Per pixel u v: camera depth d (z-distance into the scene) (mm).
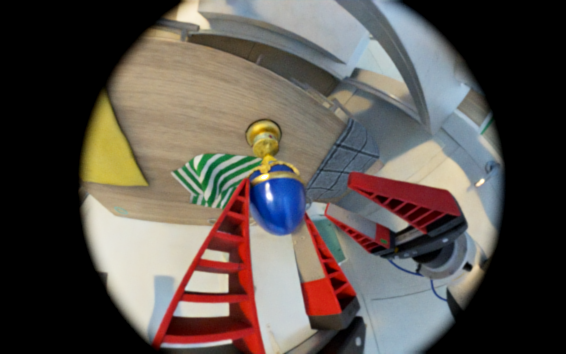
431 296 159
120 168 82
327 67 481
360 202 523
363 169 317
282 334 241
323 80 647
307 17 204
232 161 177
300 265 82
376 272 381
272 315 283
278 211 75
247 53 411
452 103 121
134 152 87
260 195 78
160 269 190
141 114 63
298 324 289
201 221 325
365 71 482
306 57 422
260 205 77
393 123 396
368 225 122
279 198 76
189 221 304
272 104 125
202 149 142
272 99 120
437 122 185
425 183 288
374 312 314
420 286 214
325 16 198
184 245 284
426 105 137
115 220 142
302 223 100
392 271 327
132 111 53
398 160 386
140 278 129
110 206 113
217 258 327
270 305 307
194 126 112
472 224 119
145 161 108
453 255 51
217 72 76
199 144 134
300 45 358
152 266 177
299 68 556
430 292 170
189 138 121
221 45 325
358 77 530
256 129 139
